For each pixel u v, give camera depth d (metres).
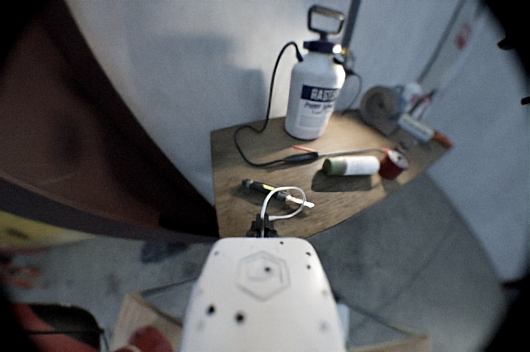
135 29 0.217
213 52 0.370
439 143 0.530
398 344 0.174
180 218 0.661
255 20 0.315
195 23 0.276
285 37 0.382
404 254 0.867
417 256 0.823
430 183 1.320
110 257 0.932
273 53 0.427
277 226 0.318
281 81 0.537
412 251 0.864
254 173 0.427
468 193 0.845
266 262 0.088
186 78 0.410
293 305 0.055
